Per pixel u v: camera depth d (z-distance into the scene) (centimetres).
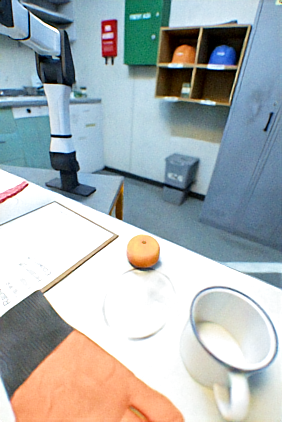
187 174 178.0
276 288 32.5
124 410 18.0
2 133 147.2
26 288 29.0
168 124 193.1
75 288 30.2
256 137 123.0
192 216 184.2
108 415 17.5
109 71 198.9
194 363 20.0
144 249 32.0
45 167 191.1
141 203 198.5
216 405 19.4
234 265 134.6
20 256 34.2
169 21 152.2
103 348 23.4
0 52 169.0
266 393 20.4
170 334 25.3
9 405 18.2
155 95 157.3
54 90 53.9
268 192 134.2
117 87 202.7
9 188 54.2
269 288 32.4
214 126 172.2
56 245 37.2
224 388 18.7
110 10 170.4
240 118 122.8
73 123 196.2
